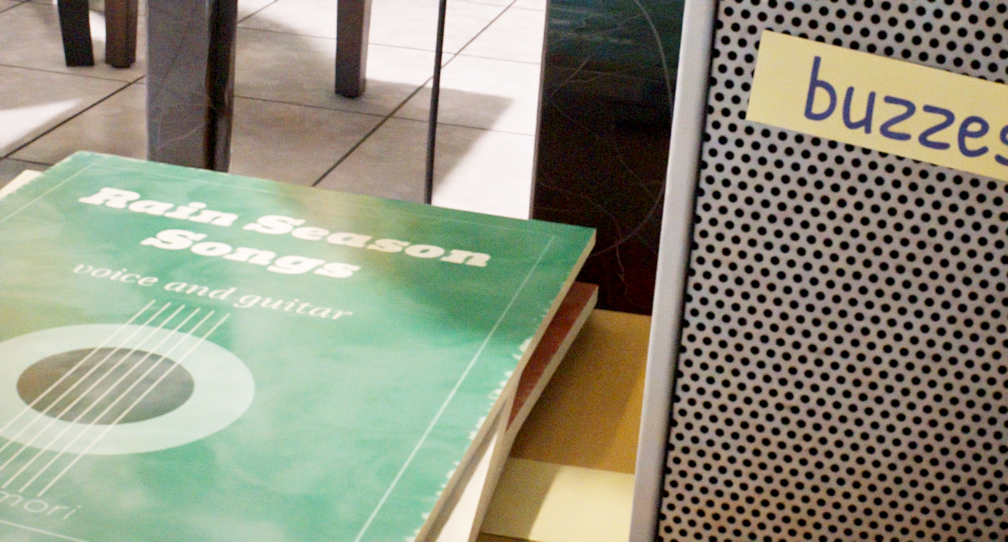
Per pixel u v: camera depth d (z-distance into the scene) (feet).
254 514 1.312
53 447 1.378
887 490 1.313
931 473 1.298
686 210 1.301
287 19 7.189
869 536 1.328
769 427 1.331
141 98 5.843
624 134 2.458
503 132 5.831
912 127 1.234
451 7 7.684
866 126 1.244
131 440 1.408
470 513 1.388
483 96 6.261
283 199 2.049
